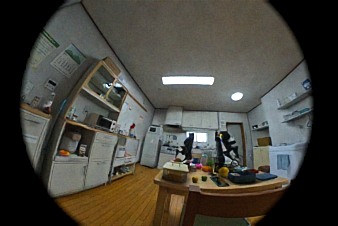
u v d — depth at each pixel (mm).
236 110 2790
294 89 742
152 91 2600
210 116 2797
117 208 512
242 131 2571
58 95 598
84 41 771
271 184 193
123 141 1846
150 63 1612
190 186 183
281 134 1007
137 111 2461
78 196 425
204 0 542
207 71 1553
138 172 1693
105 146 952
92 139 793
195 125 2779
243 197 111
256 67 1093
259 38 673
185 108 3383
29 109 212
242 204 103
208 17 710
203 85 1966
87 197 478
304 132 510
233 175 336
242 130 2580
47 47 367
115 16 772
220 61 1267
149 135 2681
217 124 2609
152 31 1009
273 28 463
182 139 2973
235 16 585
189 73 1708
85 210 323
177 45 1184
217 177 410
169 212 608
